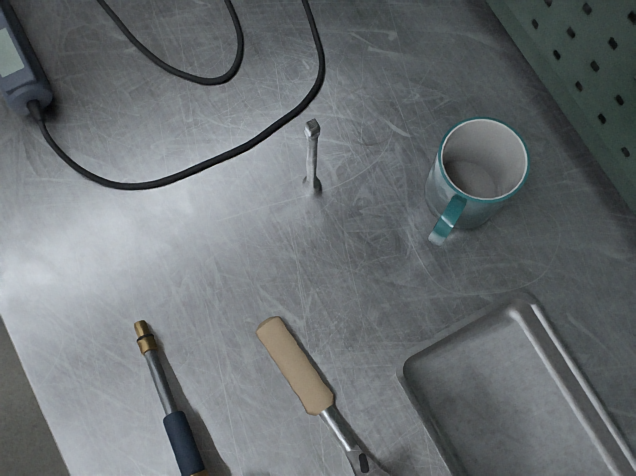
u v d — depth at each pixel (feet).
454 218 2.042
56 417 2.165
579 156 2.383
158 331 2.233
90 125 2.416
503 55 2.482
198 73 2.466
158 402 2.176
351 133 2.407
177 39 2.501
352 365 2.204
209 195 2.350
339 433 2.107
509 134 2.087
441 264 2.287
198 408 2.171
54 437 2.151
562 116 2.421
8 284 2.273
